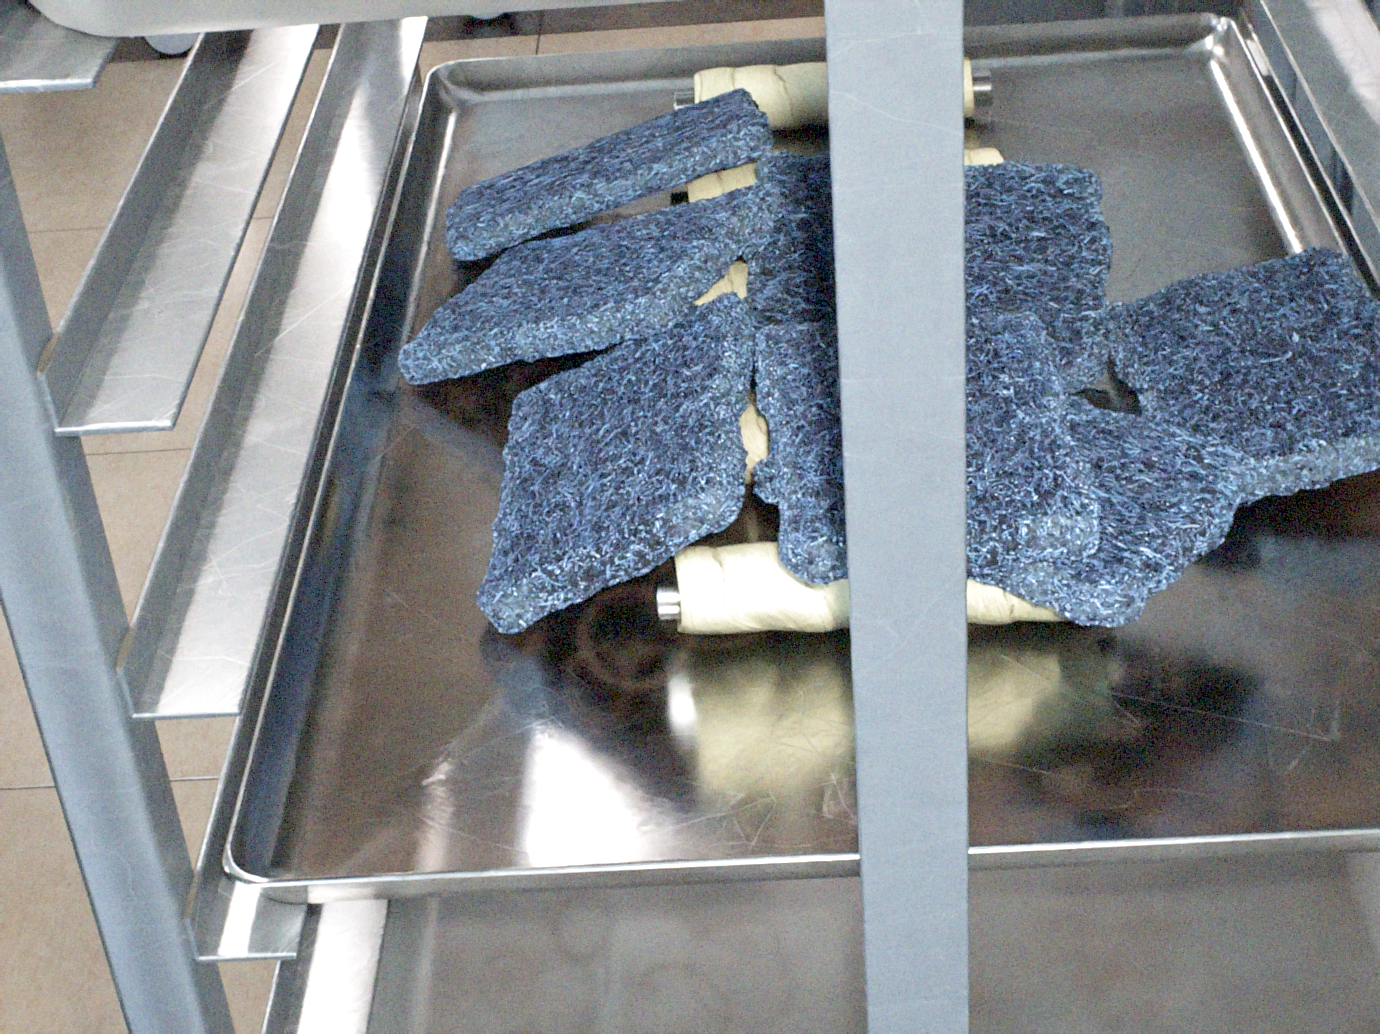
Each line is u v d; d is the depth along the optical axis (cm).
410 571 81.1
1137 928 89.0
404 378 92.4
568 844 68.6
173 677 62.5
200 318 60.5
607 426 81.4
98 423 56.3
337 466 84.8
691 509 74.6
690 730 72.6
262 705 72.7
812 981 87.9
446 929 91.8
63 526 57.5
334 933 79.7
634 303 83.6
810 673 74.6
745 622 75.3
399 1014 87.6
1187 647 74.3
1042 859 65.4
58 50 52.6
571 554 76.1
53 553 57.9
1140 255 96.5
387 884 65.9
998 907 90.5
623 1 51.9
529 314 88.1
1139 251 96.8
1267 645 74.0
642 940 90.4
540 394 86.8
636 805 69.8
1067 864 65.8
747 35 372.4
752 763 71.0
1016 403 75.6
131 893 64.4
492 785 71.1
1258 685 72.4
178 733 231.9
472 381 91.8
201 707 61.3
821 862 65.2
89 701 60.5
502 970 89.6
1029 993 86.6
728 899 92.0
